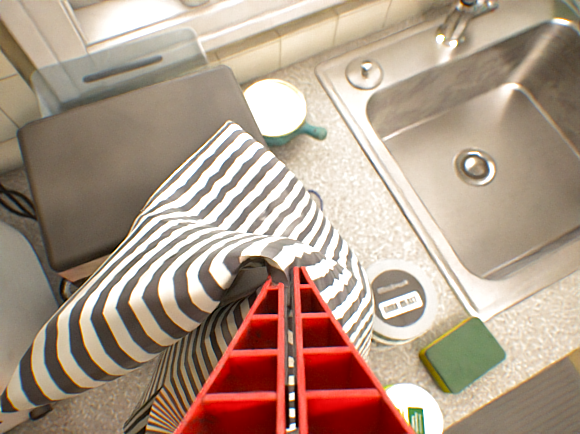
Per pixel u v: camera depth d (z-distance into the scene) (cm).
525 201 91.9
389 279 52.6
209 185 35.1
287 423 12.8
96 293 18.3
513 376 63.0
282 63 79.8
